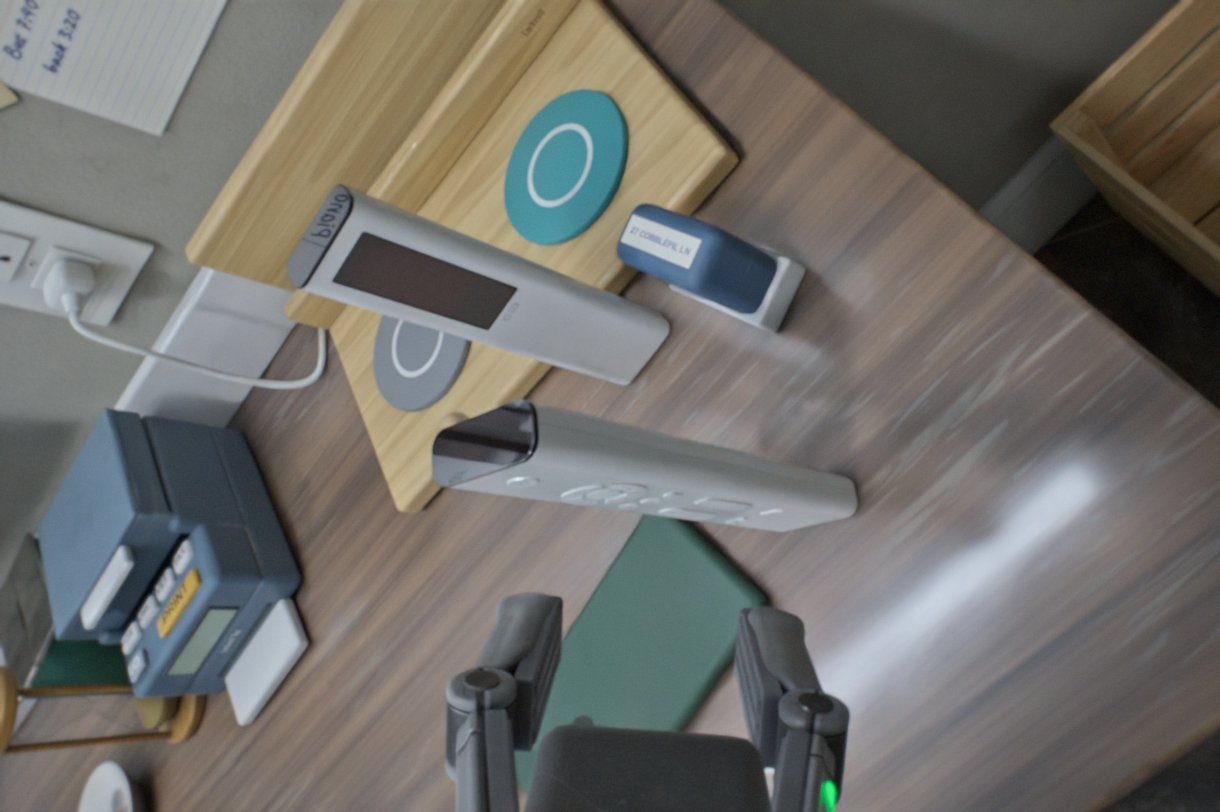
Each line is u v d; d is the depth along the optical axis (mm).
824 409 381
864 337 376
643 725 394
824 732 153
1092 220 1071
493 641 177
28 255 548
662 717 389
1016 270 342
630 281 465
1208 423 293
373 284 335
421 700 502
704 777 88
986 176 973
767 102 432
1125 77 861
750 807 84
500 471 240
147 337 632
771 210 418
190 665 583
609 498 281
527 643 174
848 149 399
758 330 410
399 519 545
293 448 635
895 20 753
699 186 430
